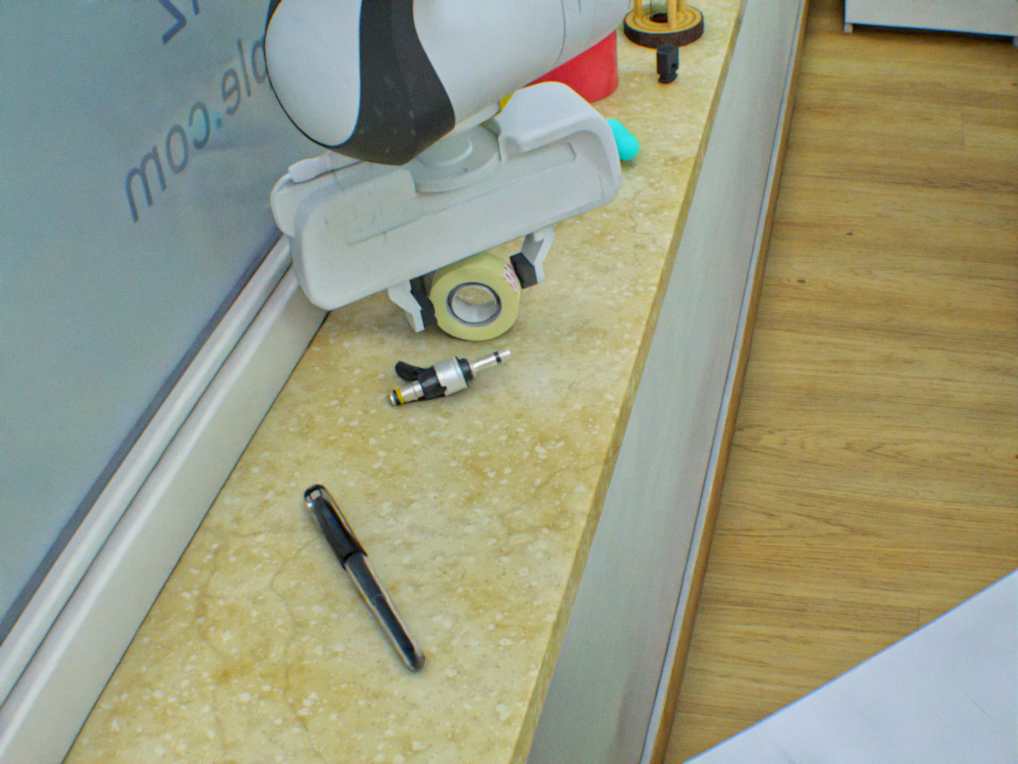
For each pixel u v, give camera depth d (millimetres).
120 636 636
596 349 817
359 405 791
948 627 607
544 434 756
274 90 580
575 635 893
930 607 1562
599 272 884
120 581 633
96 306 639
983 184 2345
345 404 793
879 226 2253
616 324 836
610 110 1075
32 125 568
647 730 1340
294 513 720
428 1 516
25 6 549
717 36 1182
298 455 759
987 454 1770
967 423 1825
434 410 782
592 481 722
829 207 2314
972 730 557
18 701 558
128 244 663
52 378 606
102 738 601
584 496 713
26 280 578
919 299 2073
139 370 686
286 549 697
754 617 1578
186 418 714
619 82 1116
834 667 1504
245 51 766
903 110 2597
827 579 1616
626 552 1076
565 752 902
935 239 2209
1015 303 2044
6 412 571
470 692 612
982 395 1871
